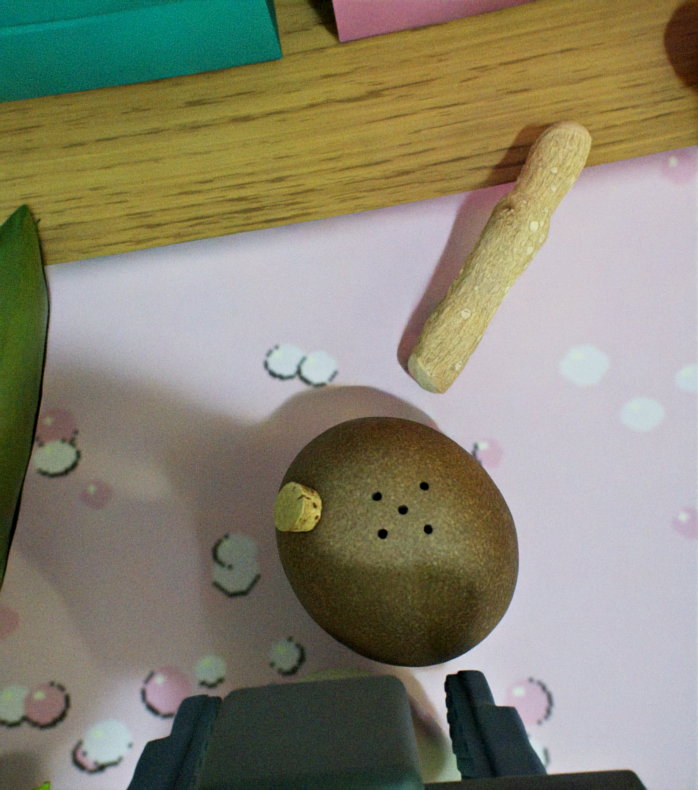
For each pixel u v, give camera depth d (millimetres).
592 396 286
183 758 205
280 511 233
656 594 275
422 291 296
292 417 294
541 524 281
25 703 287
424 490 233
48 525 296
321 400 294
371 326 296
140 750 281
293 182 308
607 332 289
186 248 306
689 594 274
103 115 318
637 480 281
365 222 303
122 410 300
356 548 225
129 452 297
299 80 313
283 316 300
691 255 291
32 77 306
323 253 302
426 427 252
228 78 316
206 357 300
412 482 229
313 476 237
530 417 287
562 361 289
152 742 214
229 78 316
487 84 307
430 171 304
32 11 273
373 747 127
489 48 309
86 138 317
